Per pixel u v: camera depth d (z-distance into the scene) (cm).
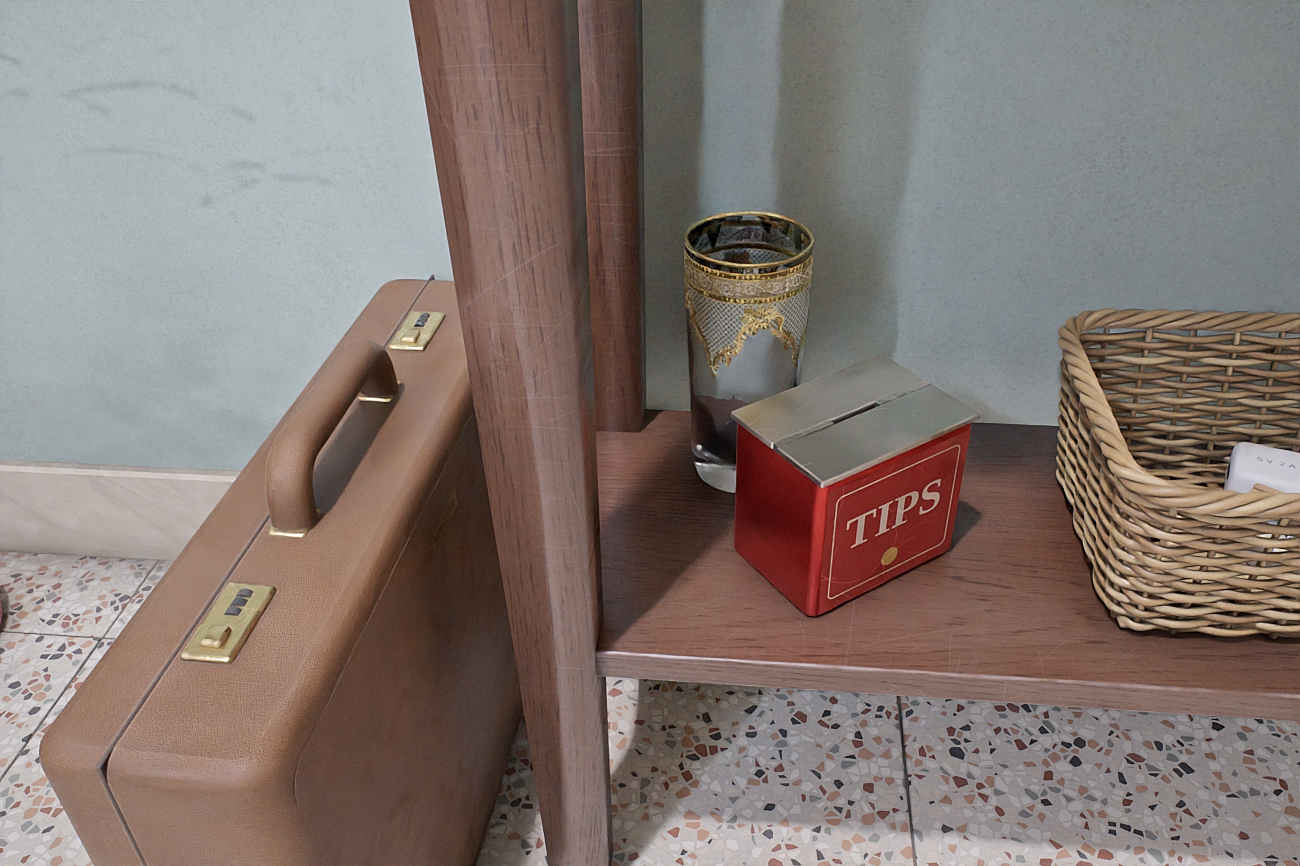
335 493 51.0
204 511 86.9
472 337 42.6
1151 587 51.2
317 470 52.5
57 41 67.1
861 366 58.0
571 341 42.2
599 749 57.6
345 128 68.4
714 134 66.1
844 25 61.7
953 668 52.3
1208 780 70.6
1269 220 65.5
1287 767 71.3
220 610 44.3
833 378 57.1
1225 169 64.1
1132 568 51.4
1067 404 59.6
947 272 69.6
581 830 61.0
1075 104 62.8
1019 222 67.2
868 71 63.0
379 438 54.6
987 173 65.7
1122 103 62.5
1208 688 50.9
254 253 74.2
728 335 57.2
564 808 59.9
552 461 45.8
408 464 52.7
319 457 53.4
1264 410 62.2
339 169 70.0
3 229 75.2
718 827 68.5
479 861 66.9
